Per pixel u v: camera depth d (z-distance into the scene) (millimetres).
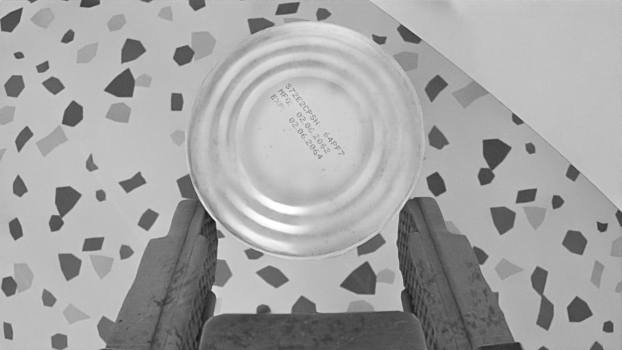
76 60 378
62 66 377
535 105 342
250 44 154
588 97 282
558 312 360
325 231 142
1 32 381
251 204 144
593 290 362
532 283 362
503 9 274
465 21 316
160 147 371
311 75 151
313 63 152
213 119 150
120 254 361
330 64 152
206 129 149
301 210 143
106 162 369
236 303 358
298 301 359
